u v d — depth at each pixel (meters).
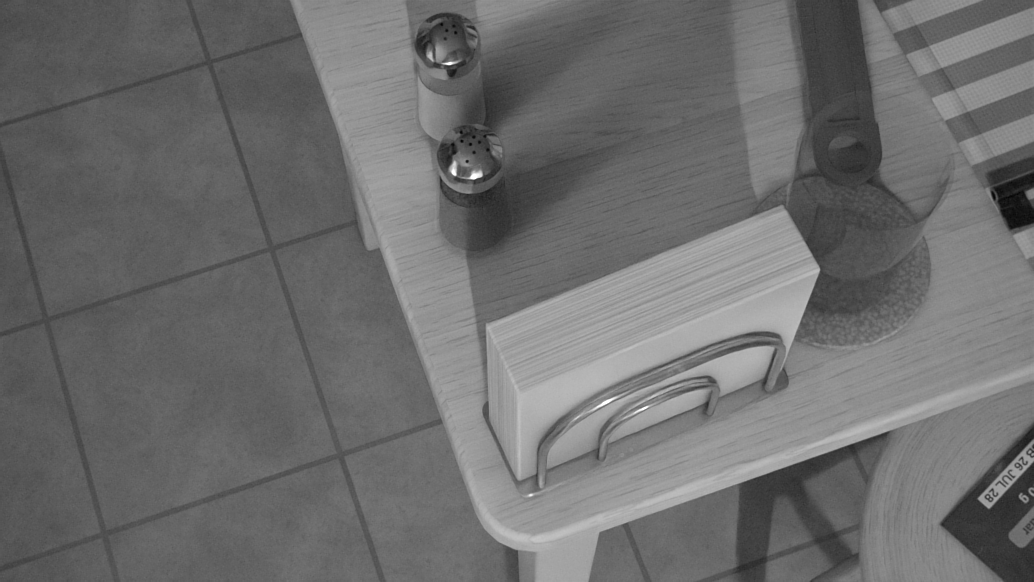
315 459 1.650
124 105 1.805
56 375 1.684
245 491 1.637
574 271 0.916
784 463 0.885
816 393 0.889
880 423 0.884
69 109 1.803
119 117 1.799
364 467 1.647
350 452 1.653
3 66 1.824
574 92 0.960
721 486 0.882
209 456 1.651
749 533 1.622
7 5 1.854
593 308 0.768
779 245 0.781
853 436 0.885
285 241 1.742
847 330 0.898
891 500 1.158
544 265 0.918
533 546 0.865
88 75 1.820
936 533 1.150
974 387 0.891
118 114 1.801
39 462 1.648
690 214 0.930
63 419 1.666
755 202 0.933
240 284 1.723
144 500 1.634
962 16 0.978
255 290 1.721
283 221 1.751
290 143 1.787
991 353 0.898
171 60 1.827
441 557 1.612
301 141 1.788
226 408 1.671
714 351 0.798
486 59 0.968
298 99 1.808
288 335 1.701
